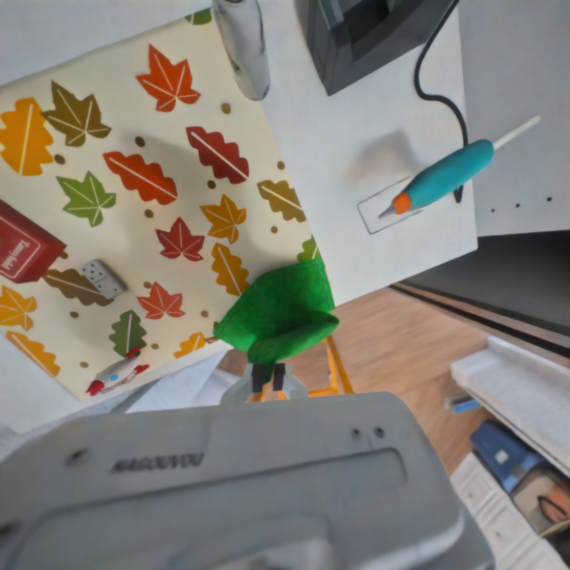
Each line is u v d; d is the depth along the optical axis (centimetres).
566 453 91.9
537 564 135.7
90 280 23.4
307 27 20.7
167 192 22.8
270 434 9.7
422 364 153.4
